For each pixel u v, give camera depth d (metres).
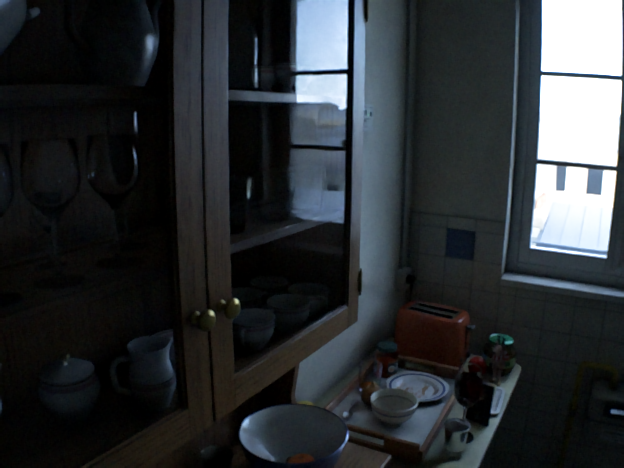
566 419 2.048
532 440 2.138
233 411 1.253
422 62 2.086
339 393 1.621
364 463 1.193
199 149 0.680
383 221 1.988
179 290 0.683
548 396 2.073
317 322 1.031
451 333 1.851
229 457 1.116
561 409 2.053
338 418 1.195
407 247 2.254
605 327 1.911
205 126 0.684
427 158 2.157
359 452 1.236
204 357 0.740
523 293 2.055
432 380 1.730
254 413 1.209
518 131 2.047
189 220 0.682
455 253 2.167
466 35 1.976
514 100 1.951
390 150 1.966
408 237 2.250
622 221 1.899
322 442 1.211
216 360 0.764
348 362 1.871
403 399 1.545
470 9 1.945
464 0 1.948
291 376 1.292
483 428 1.522
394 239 2.109
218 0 0.668
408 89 2.030
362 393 1.597
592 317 1.931
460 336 1.860
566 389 2.030
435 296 2.246
